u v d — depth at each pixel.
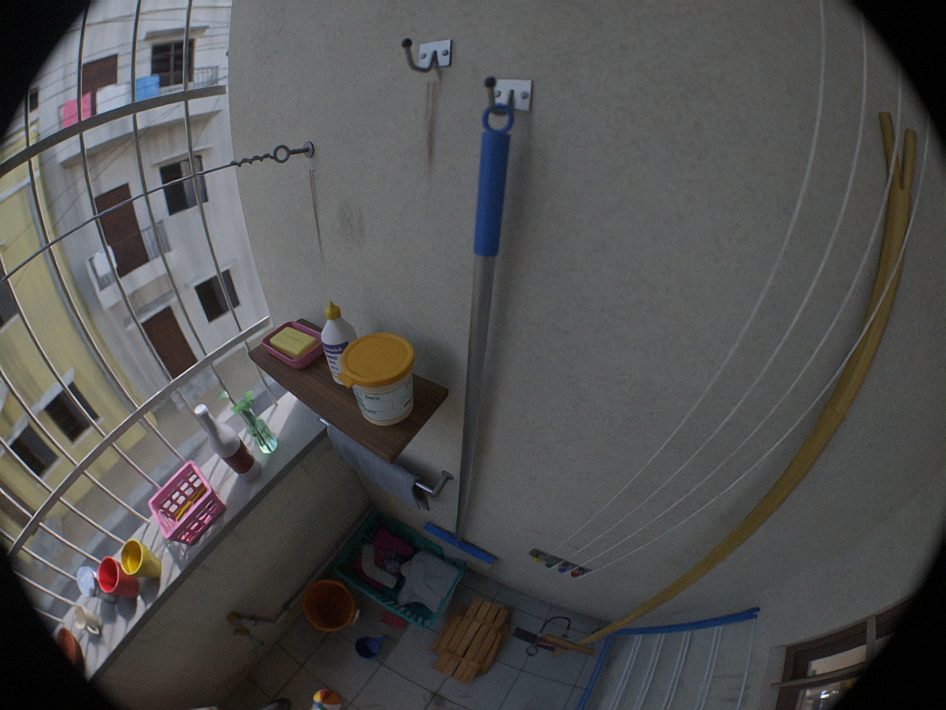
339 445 0.749
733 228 0.185
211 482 0.599
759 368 0.225
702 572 0.293
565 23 0.152
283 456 0.724
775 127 0.116
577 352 0.338
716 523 0.359
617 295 0.278
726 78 0.118
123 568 0.239
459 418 0.526
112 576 0.218
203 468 0.624
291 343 0.507
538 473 0.507
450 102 0.243
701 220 0.198
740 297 0.209
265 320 0.738
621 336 0.299
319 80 0.280
